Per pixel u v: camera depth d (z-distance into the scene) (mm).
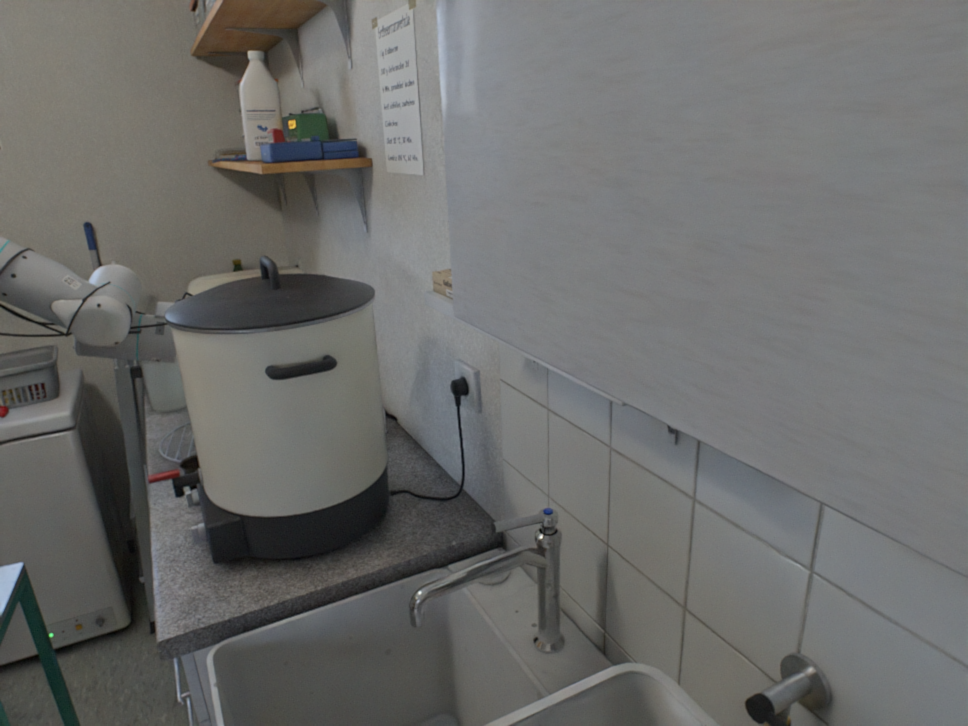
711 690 758
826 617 591
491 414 1176
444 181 1161
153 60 2247
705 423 238
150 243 2403
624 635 907
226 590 1071
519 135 315
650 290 251
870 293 172
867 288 173
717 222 215
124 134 2268
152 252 2414
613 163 257
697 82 211
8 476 1903
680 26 213
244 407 1022
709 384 232
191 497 1233
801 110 180
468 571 846
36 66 2098
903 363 168
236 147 2448
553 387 955
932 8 145
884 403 175
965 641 478
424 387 1459
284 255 2641
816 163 179
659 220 240
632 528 842
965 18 140
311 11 1629
